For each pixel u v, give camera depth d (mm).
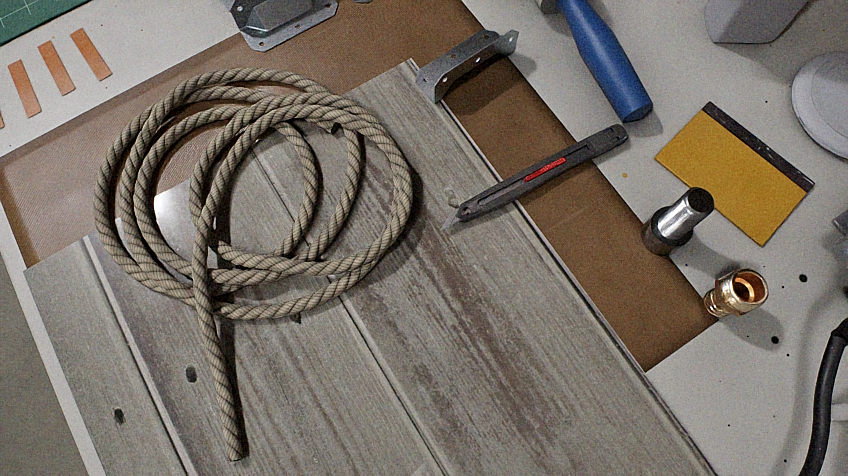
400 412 384
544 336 399
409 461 374
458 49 475
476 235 423
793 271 412
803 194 428
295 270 395
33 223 432
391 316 405
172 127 446
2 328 1318
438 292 410
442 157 444
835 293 406
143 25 491
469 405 385
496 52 456
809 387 385
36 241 428
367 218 429
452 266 416
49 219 433
